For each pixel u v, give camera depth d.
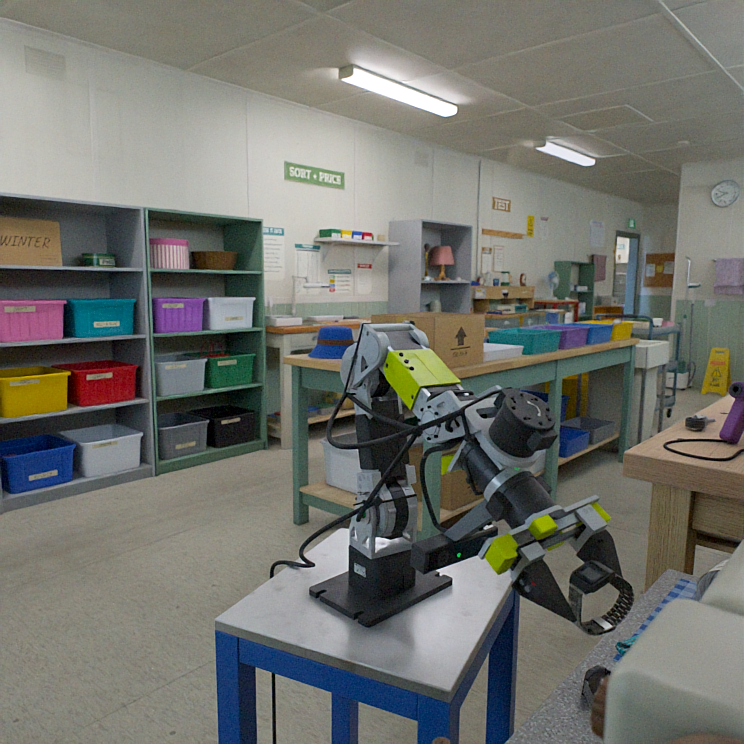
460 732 1.702
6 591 2.462
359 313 5.865
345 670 0.757
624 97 4.794
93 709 1.785
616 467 4.195
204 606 2.358
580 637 2.166
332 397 5.255
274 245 5.031
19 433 3.725
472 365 2.751
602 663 0.786
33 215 3.661
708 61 4.015
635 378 4.375
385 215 6.006
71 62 3.742
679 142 6.234
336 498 2.968
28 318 3.320
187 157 4.378
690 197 7.389
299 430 3.086
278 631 0.808
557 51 3.860
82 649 2.076
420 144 6.279
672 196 10.070
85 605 2.359
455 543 0.737
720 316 7.305
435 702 0.702
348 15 3.362
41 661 2.009
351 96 4.788
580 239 9.361
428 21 3.432
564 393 4.709
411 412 5.957
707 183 7.256
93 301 3.546
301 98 4.873
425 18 3.394
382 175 5.916
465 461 0.694
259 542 2.944
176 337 4.445
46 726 1.715
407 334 0.854
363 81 4.221
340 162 5.489
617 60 4.008
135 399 3.840
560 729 0.669
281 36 3.653
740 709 0.280
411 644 0.781
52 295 3.786
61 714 1.763
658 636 0.337
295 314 5.271
